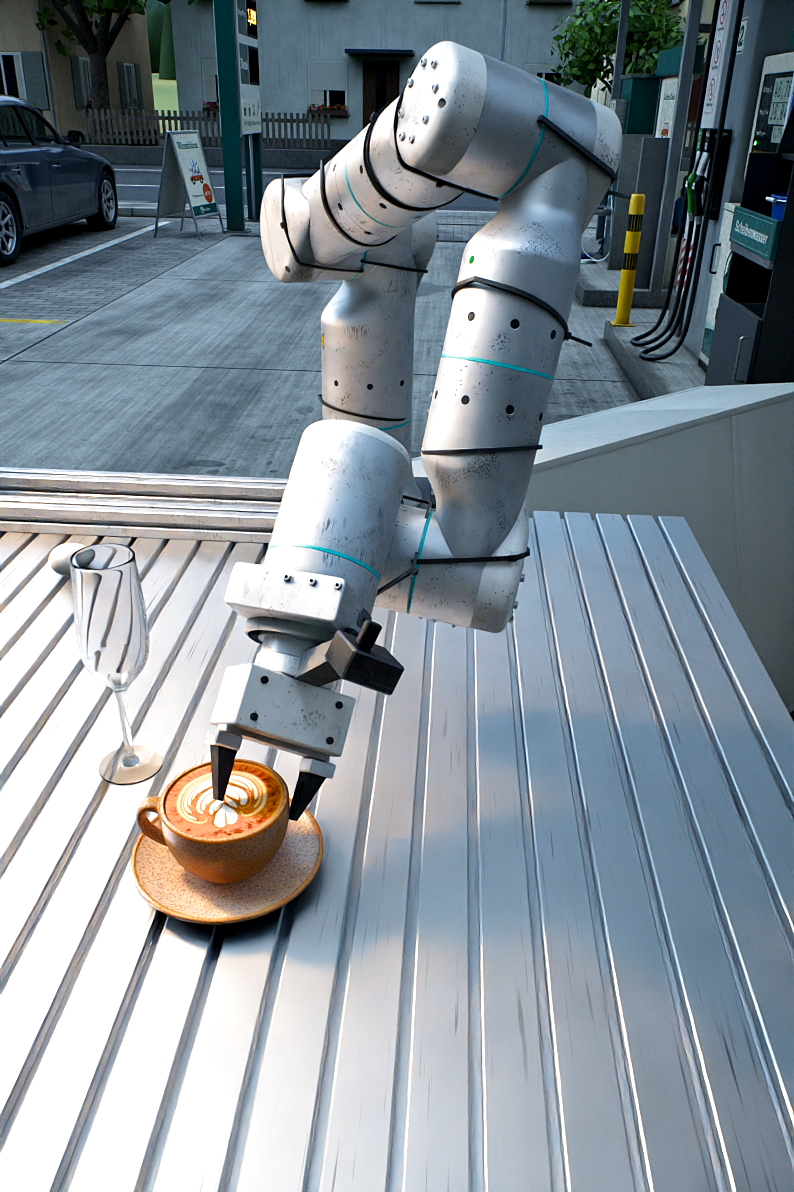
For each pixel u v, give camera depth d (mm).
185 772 751
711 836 800
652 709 989
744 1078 600
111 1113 572
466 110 747
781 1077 601
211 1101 580
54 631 1089
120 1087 587
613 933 704
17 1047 611
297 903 725
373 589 767
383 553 777
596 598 1186
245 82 10773
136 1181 536
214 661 1059
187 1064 615
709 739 944
